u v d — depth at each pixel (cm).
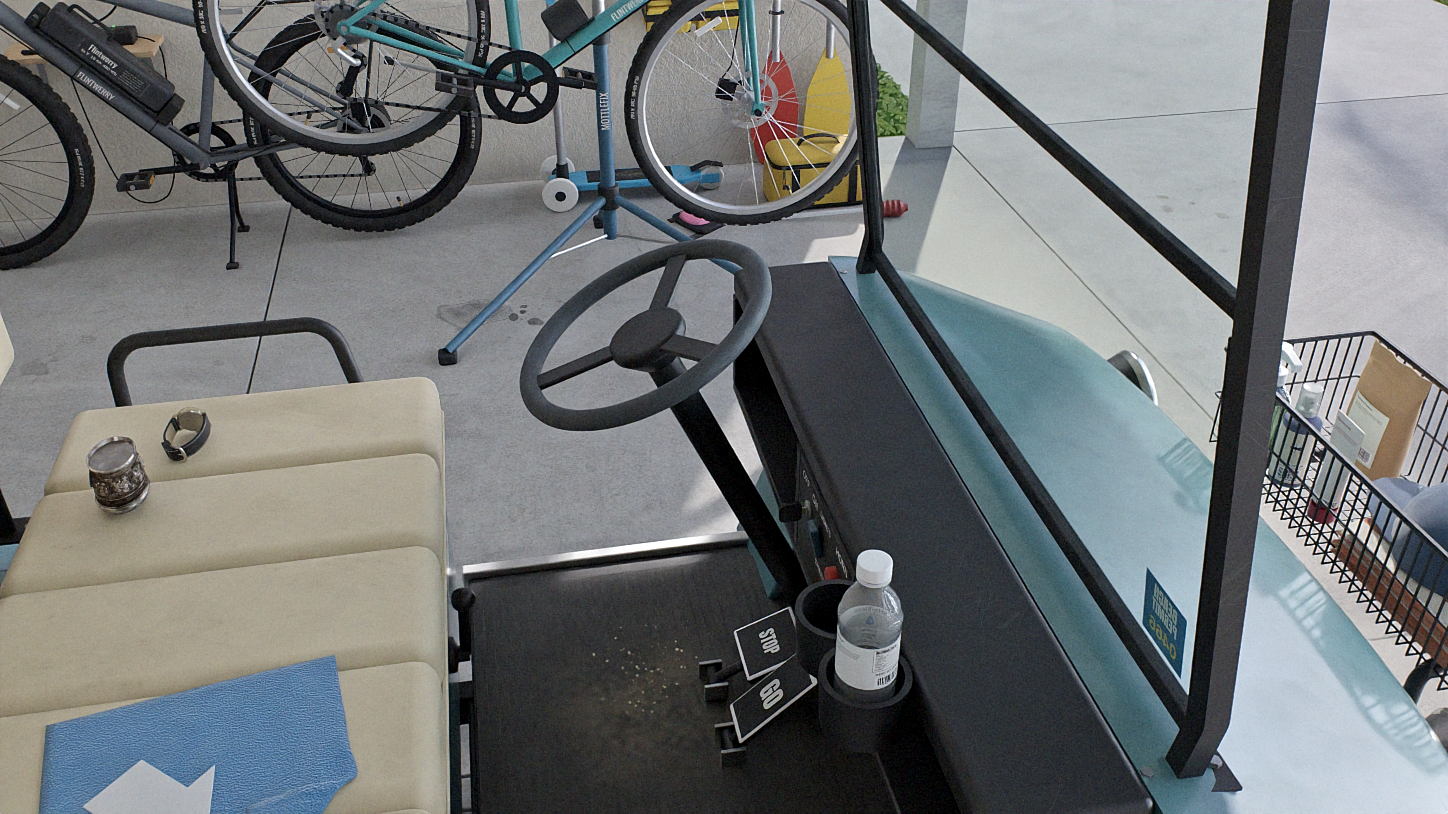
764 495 220.7
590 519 276.9
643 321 168.2
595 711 189.7
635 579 215.1
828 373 167.7
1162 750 113.6
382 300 363.5
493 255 387.9
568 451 298.9
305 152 418.0
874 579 113.0
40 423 310.4
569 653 200.1
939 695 118.6
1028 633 125.6
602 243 394.6
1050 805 107.8
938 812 132.8
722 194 426.2
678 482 288.2
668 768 180.2
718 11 407.9
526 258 386.0
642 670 196.9
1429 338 341.6
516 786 177.8
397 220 395.3
